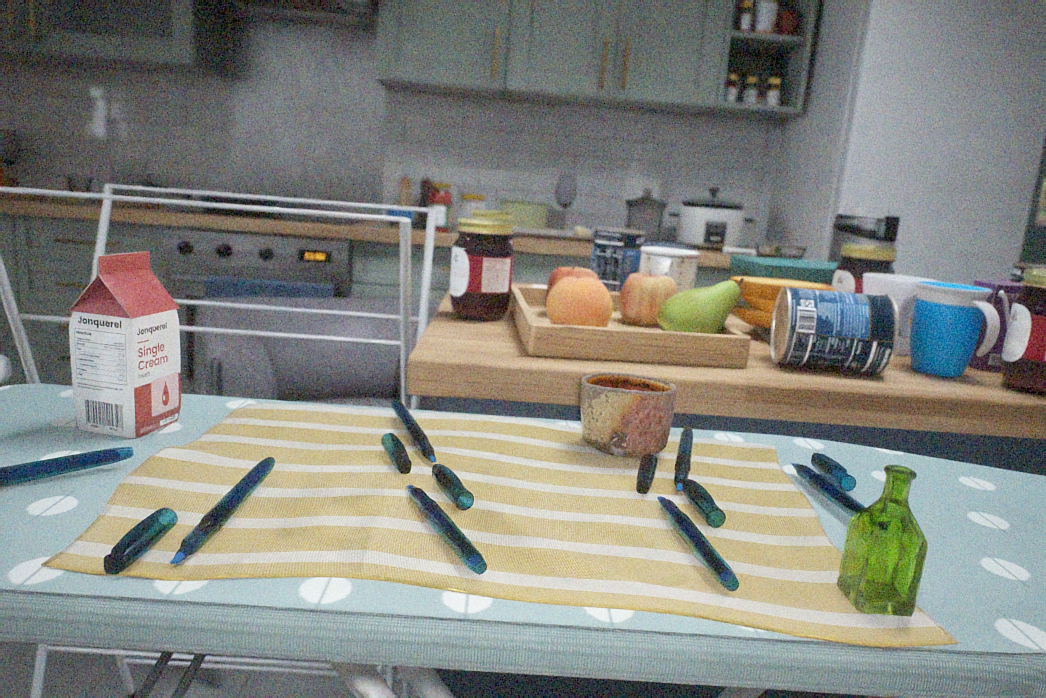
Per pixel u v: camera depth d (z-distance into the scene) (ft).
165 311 1.926
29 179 9.917
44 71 9.639
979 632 1.294
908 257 7.917
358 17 8.943
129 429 1.872
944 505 1.849
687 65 8.682
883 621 1.301
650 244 8.375
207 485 1.643
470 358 2.550
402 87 9.277
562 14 8.561
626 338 2.653
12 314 3.558
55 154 9.853
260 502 1.580
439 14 8.555
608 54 8.628
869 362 2.703
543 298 3.570
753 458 2.076
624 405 1.924
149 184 8.039
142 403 1.880
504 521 1.572
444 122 9.794
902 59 7.507
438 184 8.159
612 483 1.827
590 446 2.077
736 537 1.585
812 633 1.246
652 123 9.809
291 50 9.601
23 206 8.014
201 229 8.503
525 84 8.692
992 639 1.275
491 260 3.159
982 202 7.803
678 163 9.916
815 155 8.525
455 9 8.545
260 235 8.084
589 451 2.037
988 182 7.761
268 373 5.862
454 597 1.279
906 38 7.466
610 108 9.764
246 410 2.147
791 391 2.529
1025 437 2.568
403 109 9.757
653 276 3.394
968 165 7.724
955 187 7.770
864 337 2.662
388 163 9.898
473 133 9.824
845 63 7.912
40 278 8.331
